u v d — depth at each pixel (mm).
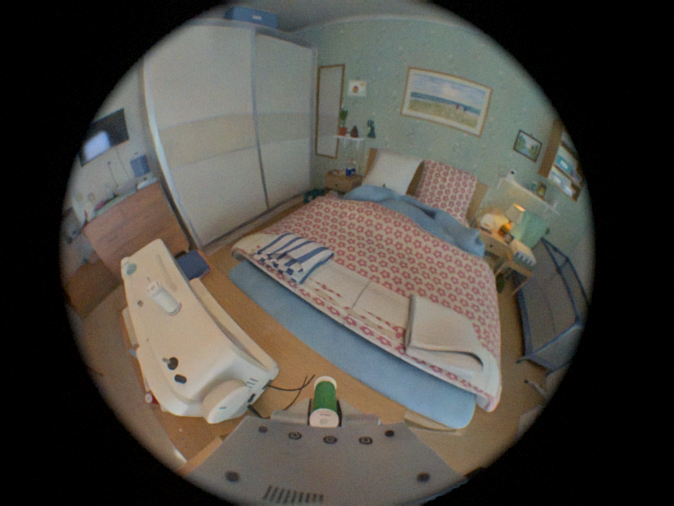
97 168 621
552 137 566
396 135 1638
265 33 867
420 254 963
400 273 857
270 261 693
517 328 1098
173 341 158
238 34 700
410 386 496
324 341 625
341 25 1037
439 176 1438
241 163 1525
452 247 946
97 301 913
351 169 1994
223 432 238
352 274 821
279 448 54
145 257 254
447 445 538
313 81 1675
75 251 993
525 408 502
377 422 86
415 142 1568
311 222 1170
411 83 1204
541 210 1023
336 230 1119
